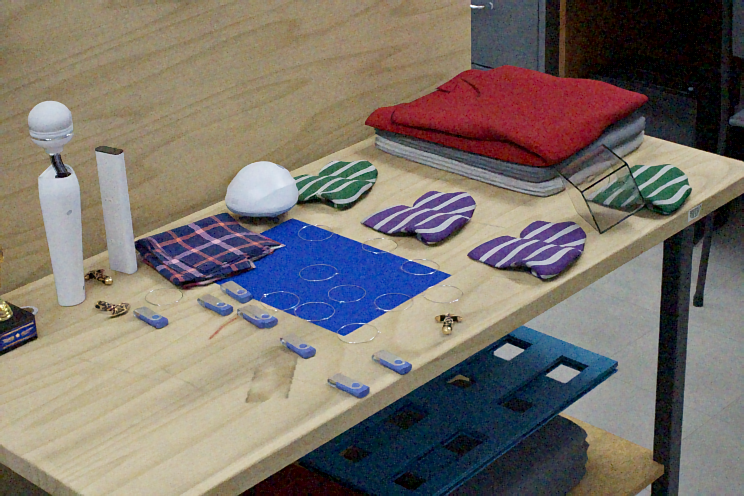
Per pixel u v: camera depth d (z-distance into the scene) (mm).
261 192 2165
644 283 3713
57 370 1844
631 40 4061
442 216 2143
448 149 2324
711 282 3704
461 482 2311
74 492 1619
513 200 2240
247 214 2172
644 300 3635
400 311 1946
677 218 2176
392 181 2320
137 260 2108
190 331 1919
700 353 3402
